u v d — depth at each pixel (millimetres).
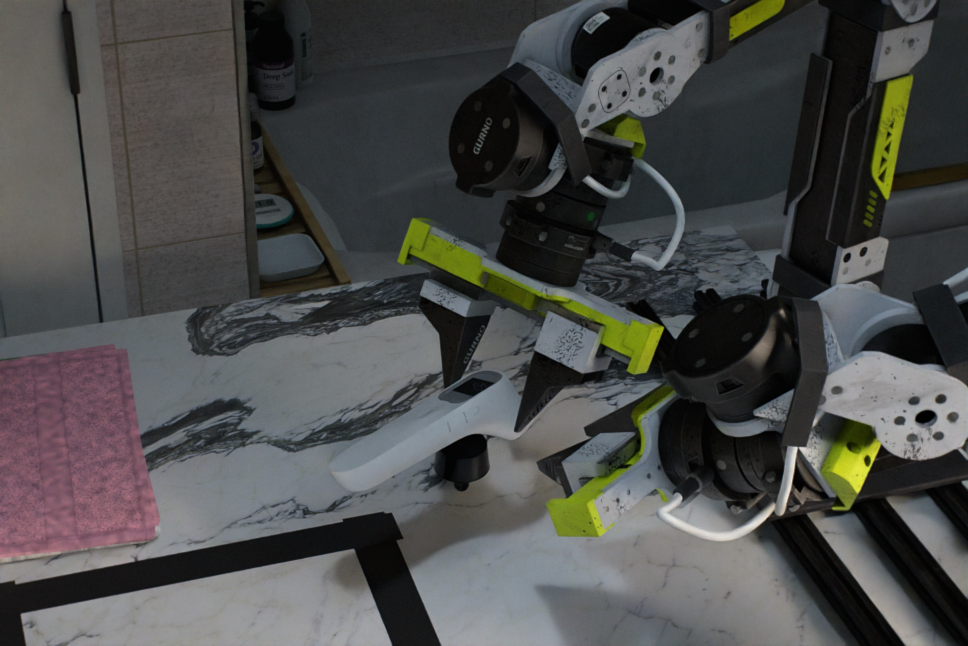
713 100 3017
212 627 1322
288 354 1621
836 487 985
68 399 1518
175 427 1527
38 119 1912
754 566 1389
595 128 1162
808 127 1341
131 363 1606
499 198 2955
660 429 1045
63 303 2038
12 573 1369
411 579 1370
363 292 1711
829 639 1322
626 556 1396
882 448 1449
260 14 2723
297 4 2768
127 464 1445
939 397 950
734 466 1007
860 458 984
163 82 1938
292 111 2777
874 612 1317
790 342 960
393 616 1335
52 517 1387
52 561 1381
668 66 1131
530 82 1097
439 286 1197
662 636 1322
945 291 988
